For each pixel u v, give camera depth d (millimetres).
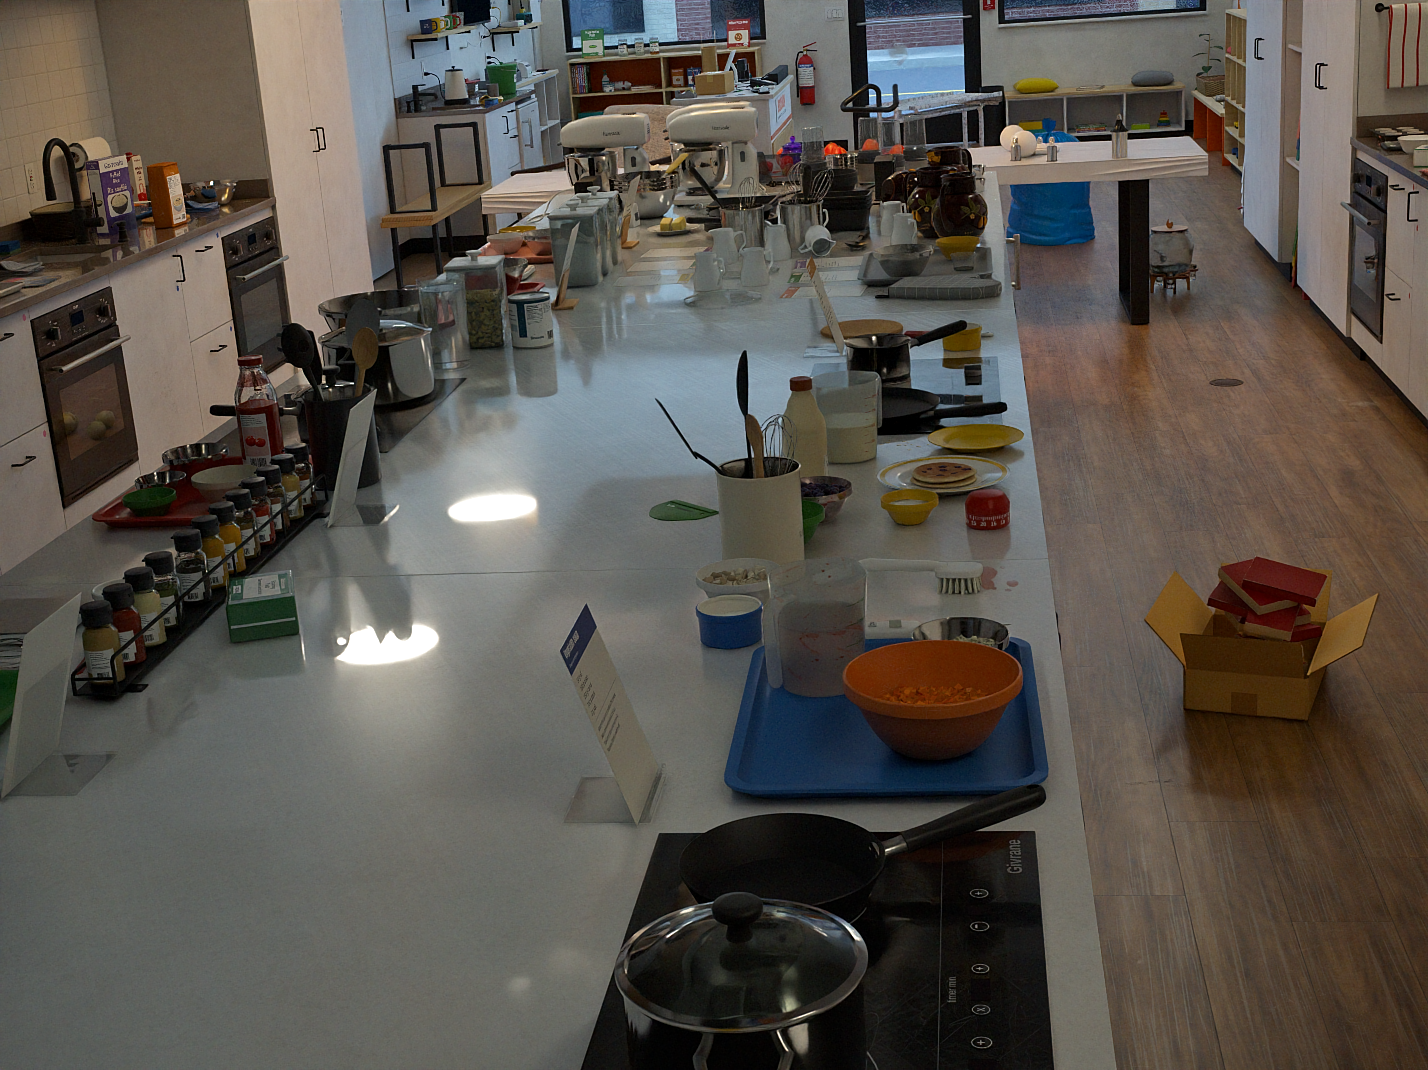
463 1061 1636
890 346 4028
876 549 2896
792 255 5566
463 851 2019
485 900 1911
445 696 2445
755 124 6665
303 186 8636
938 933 1779
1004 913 1806
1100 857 3928
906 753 2129
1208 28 15884
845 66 16350
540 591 2818
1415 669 4753
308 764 2268
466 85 14101
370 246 11542
